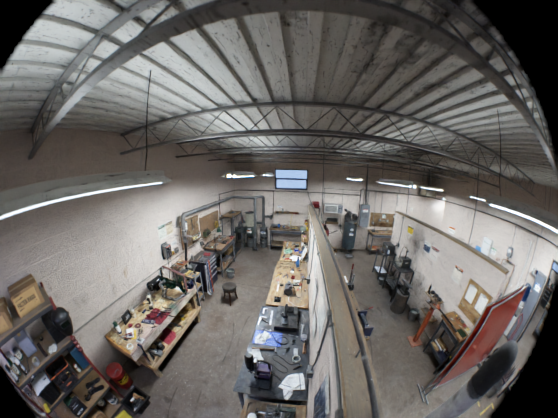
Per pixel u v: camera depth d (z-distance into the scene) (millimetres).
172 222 3649
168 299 2676
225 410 1539
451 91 620
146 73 855
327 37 621
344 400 471
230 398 1749
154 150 2885
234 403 1671
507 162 874
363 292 4198
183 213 3747
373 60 686
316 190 6861
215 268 4861
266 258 6444
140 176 908
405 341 2337
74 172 1392
